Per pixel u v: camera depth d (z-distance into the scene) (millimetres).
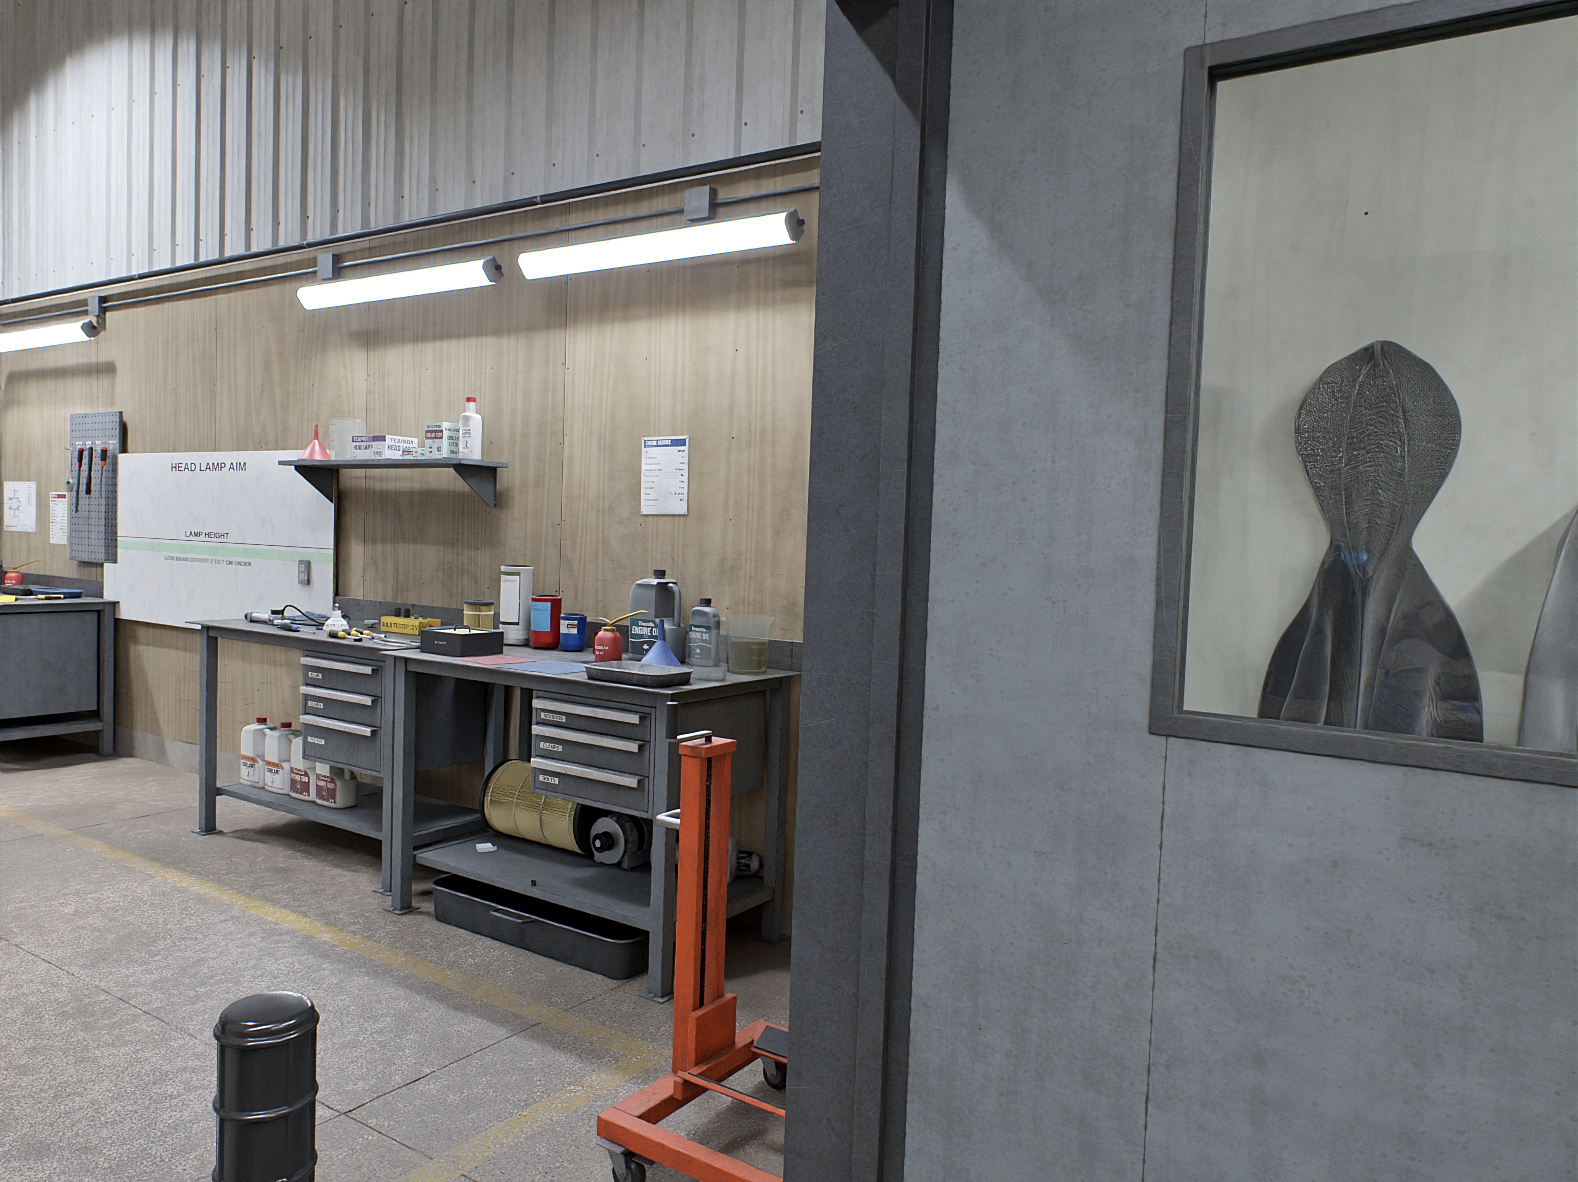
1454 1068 1161
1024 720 1413
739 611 3882
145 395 6050
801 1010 1671
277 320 5360
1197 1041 1304
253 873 4252
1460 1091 1158
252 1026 518
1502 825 1133
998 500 1426
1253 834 1265
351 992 3211
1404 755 1177
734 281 3863
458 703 4351
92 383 6369
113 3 6183
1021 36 1396
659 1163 2399
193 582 5751
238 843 4635
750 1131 2540
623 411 4157
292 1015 529
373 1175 2317
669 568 4052
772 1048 2545
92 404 6375
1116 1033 1357
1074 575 1373
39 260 6733
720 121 3904
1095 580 1359
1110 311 1342
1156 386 1314
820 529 1634
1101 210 1345
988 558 1435
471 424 4379
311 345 5215
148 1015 3017
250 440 5508
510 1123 2537
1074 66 1359
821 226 1621
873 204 1573
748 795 3878
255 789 4779
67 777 5673
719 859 2529
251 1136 519
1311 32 1211
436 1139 2461
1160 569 1313
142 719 6144
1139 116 1318
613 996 3249
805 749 1657
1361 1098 1210
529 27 4410
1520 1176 1131
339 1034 2946
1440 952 1166
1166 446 1306
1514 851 1128
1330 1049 1226
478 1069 2784
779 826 3703
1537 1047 1121
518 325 4454
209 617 5675
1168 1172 1326
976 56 1429
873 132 1571
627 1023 3074
